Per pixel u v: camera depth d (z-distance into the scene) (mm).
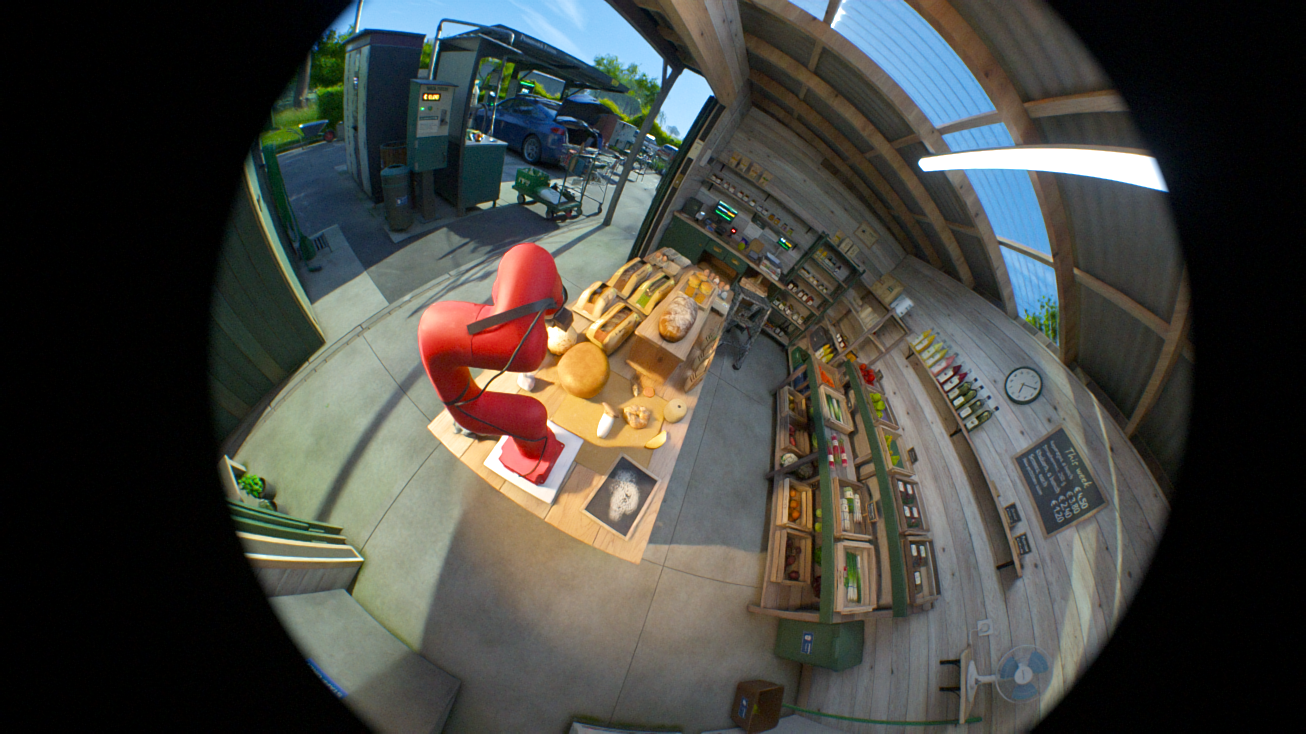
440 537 548
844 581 796
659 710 438
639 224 3922
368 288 754
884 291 2249
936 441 1220
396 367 774
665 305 936
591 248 2649
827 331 3125
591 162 2474
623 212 3949
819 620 686
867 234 2455
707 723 421
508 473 440
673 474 1511
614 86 5265
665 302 949
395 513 445
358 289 682
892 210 2073
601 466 607
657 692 521
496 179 1860
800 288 3190
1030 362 705
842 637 687
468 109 927
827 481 1276
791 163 2220
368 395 578
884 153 1106
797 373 2433
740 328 3251
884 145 1068
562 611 666
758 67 1237
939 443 1189
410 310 976
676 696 528
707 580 1119
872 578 802
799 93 1318
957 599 475
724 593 1095
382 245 928
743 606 1071
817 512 1690
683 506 1393
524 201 2435
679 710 462
